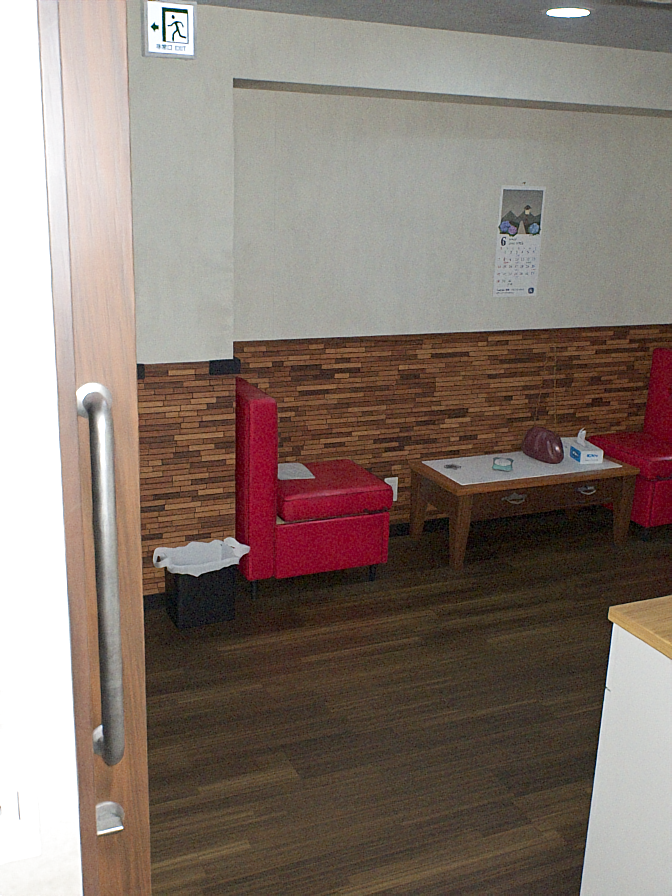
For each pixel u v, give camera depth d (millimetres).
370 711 3171
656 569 4419
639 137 4680
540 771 2878
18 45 703
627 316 4947
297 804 2691
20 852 873
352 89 3722
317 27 3502
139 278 3485
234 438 3800
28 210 736
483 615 3896
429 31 3680
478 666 3487
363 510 4039
